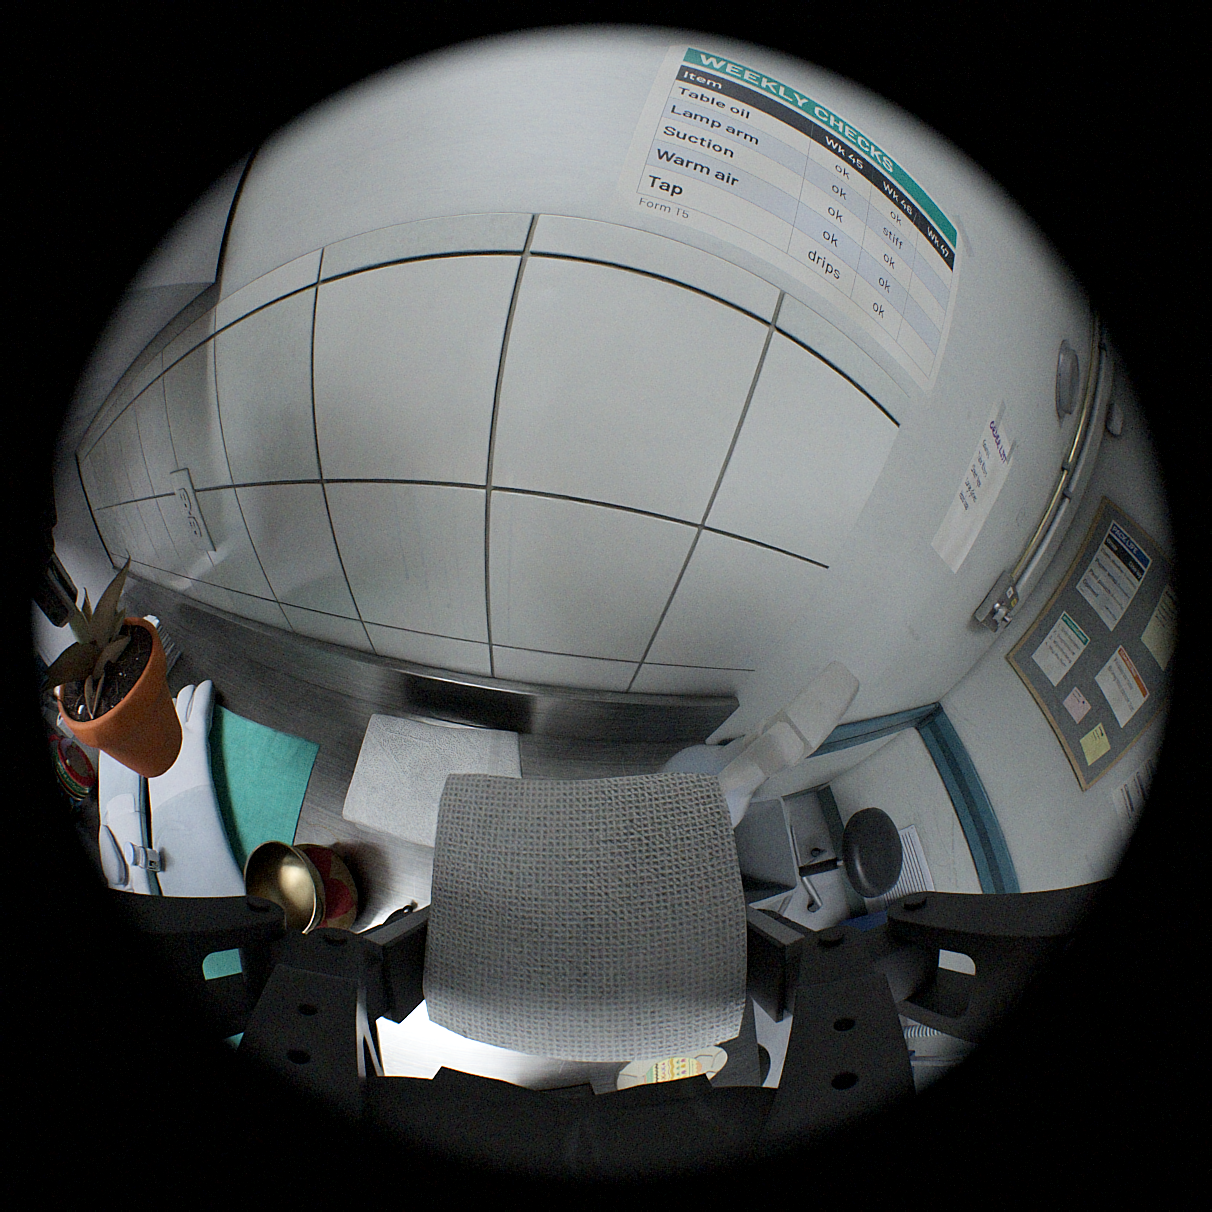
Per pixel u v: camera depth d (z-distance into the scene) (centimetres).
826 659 34.2
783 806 64.9
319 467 14.3
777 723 9.8
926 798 59.9
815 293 9.2
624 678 31.4
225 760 14.6
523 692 29.9
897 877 40.9
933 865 41.4
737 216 6.4
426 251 6.9
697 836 5.1
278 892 7.7
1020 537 19.5
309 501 15.7
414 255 6.9
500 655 28.1
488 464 16.9
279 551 17.8
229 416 8.3
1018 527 18.2
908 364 10.5
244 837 10.4
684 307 10.9
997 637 45.8
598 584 23.3
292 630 24.8
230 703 20.0
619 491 18.5
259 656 25.7
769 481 18.0
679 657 29.7
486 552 21.1
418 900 16.7
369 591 22.1
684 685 33.2
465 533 19.6
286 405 10.3
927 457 15.4
